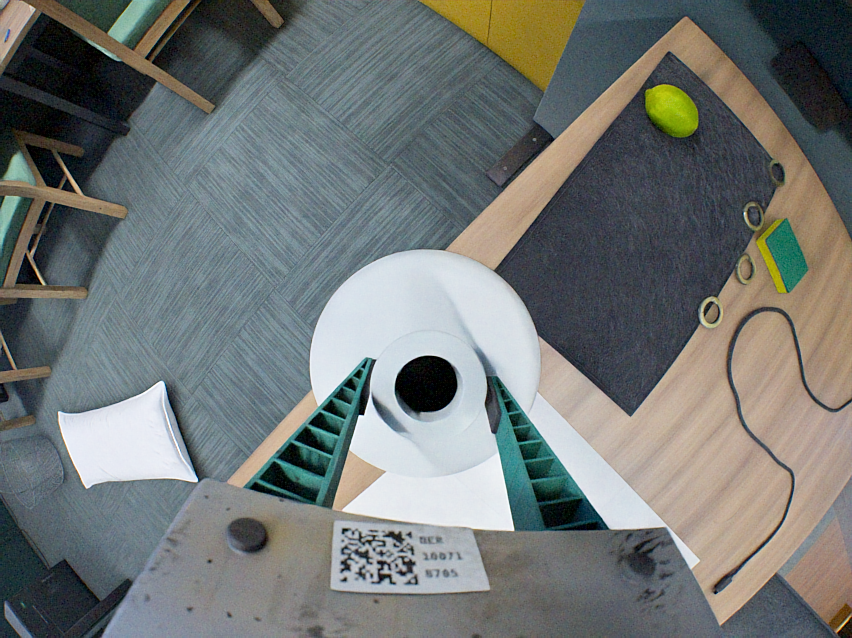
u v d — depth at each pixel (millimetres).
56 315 1308
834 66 225
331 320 181
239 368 1240
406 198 1164
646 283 413
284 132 1177
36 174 844
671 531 433
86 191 1255
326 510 60
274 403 1238
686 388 421
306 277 1202
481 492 447
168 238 1232
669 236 407
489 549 57
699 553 432
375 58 1138
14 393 1383
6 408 1404
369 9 1125
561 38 805
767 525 420
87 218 1261
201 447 1276
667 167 401
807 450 408
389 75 1140
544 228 419
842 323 390
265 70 1166
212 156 1200
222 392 1251
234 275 1220
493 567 53
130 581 1378
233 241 1213
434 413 159
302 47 1152
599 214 413
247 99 1178
